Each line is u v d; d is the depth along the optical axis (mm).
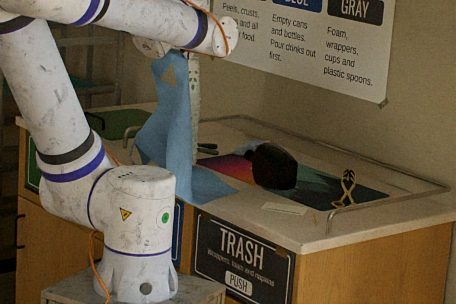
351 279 3054
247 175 3440
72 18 2364
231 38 2775
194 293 2723
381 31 3426
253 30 3876
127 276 2634
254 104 3916
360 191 3364
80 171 2650
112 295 2646
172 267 2708
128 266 2634
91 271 2811
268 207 3156
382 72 3441
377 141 3490
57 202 2732
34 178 3928
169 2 2614
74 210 2707
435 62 3281
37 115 2560
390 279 3158
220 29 2728
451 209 3267
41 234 3925
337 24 3566
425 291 3272
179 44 2685
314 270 2953
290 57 3748
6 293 4548
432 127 3316
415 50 3335
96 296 2662
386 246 3113
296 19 3706
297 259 2921
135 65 4438
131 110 4113
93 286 2704
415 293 3245
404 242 3158
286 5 3736
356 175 3539
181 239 3309
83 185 2673
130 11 2485
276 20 3781
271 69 3826
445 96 3266
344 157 3607
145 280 2637
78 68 4758
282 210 3139
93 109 4129
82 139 2637
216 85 4065
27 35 2441
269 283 3023
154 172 2669
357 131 3551
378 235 3065
